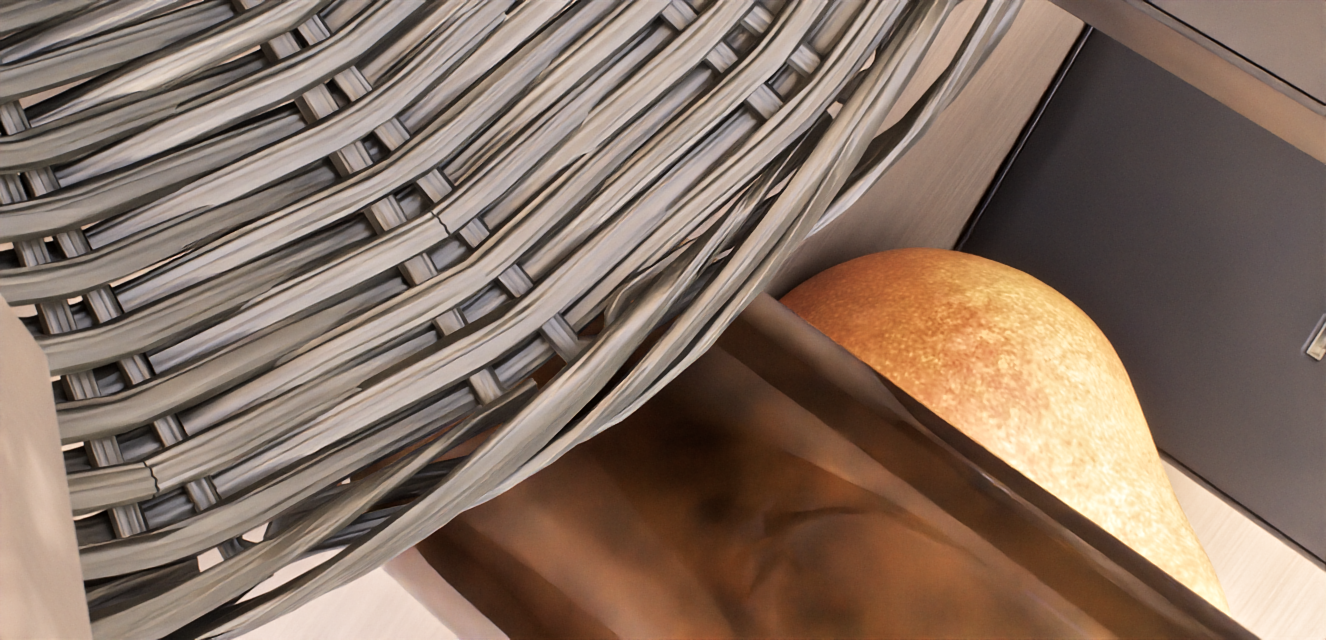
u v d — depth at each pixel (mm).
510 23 290
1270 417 443
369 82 287
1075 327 420
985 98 459
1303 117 307
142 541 253
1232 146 452
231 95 275
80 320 263
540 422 277
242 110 275
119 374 263
